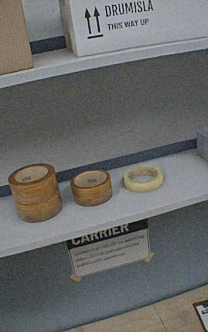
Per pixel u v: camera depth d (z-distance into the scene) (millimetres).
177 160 976
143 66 964
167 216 1177
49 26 861
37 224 792
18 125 936
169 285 1306
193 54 988
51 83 917
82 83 939
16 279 1117
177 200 798
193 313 1230
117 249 1173
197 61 999
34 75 612
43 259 1114
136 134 1035
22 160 975
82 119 976
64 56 698
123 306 1286
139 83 980
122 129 1018
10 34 592
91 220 777
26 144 961
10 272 1101
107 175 853
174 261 1264
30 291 1150
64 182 957
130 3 632
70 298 1205
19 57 611
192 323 1190
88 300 1229
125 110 999
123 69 953
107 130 1007
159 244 1214
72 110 959
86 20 628
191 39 682
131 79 969
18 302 1155
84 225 764
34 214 790
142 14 644
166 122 1046
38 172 847
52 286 1165
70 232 751
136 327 1216
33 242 737
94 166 968
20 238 752
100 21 634
